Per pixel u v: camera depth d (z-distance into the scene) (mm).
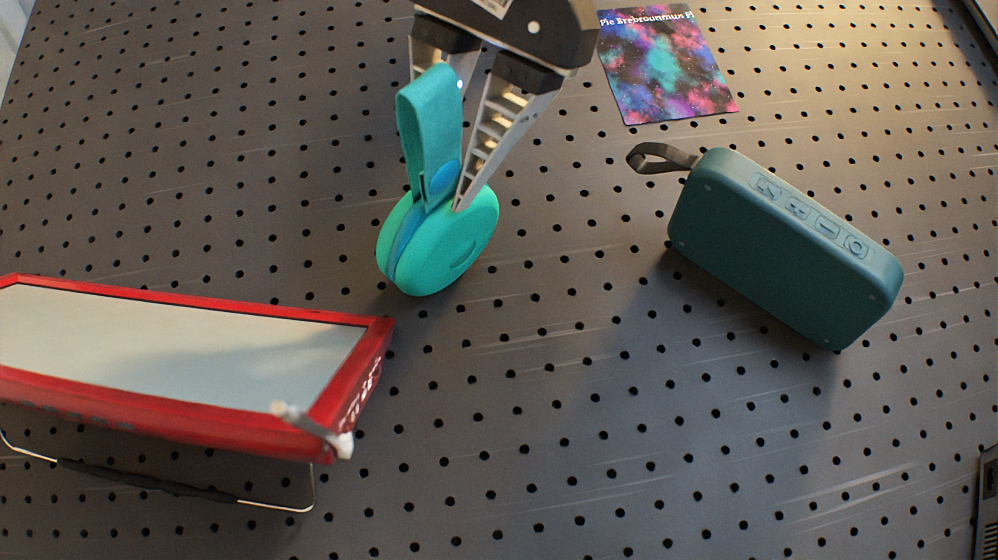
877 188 544
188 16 616
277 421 290
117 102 571
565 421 460
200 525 422
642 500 438
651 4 625
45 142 553
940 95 594
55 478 428
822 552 421
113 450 440
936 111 585
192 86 577
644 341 484
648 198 534
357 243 513
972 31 640
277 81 579
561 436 455
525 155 548
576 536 427
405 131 367
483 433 455
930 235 526
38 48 606
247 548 418
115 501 425
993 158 565
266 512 429
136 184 533
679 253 514
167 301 467
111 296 466
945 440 452
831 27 630
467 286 500
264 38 601
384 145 550
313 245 512
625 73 586
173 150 548
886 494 436
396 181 536
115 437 445
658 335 486
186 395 317
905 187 546
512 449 451
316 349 412
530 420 460
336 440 283
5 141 555
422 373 472
